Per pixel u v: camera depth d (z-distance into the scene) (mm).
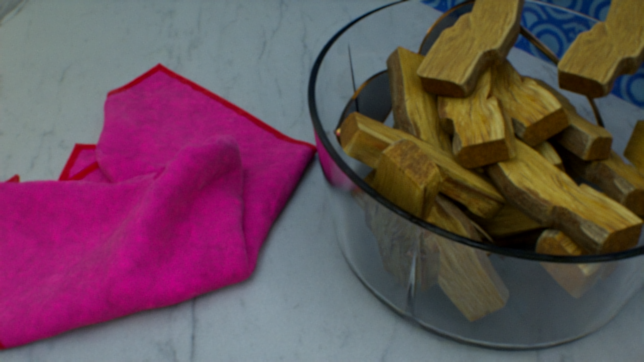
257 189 444
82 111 519
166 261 387
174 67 564
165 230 390
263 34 604
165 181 393
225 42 593
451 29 417
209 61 572
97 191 417
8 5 640
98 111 520
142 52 580
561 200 341
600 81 382
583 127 392
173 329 379
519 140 393
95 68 562
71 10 632
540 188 350
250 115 516
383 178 319
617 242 324
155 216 384
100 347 369
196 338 376
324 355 370
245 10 635
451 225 368
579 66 391
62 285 379
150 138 485
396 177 309
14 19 620
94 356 365
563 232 344
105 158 448
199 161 404
